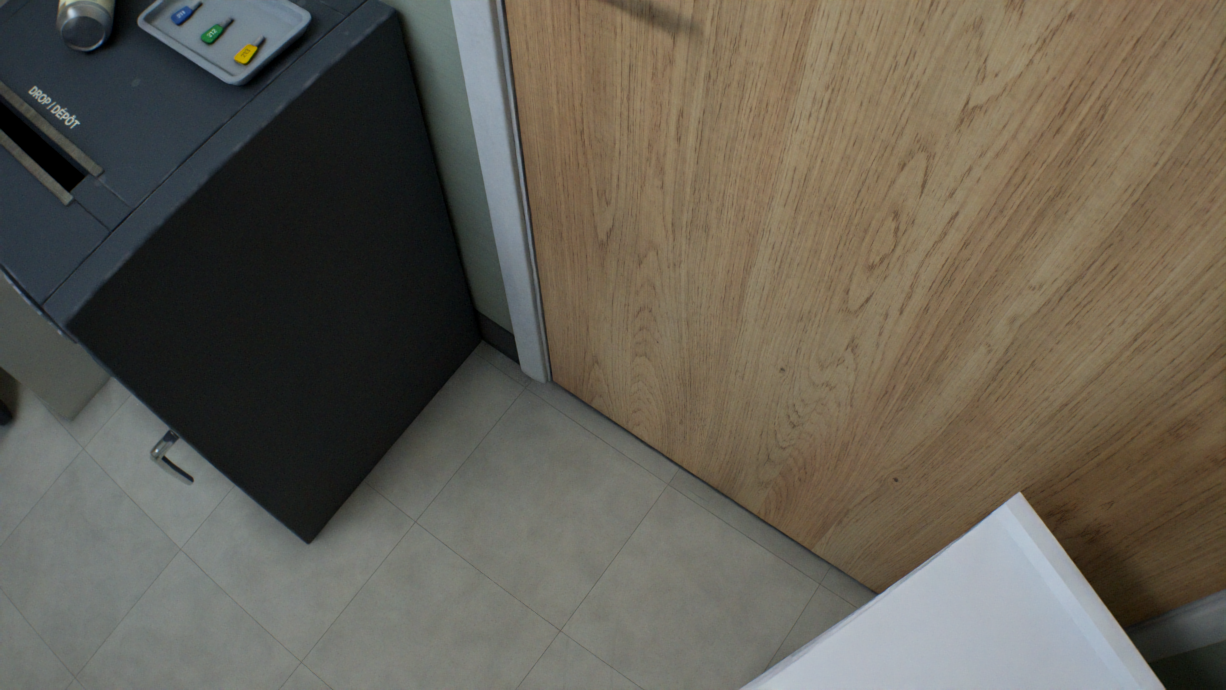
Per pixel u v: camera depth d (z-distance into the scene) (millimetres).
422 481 1503
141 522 1454
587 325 1296
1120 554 866
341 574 1424
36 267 768
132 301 809
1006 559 585
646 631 1389
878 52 596
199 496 1481
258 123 847
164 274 831
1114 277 604
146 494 1479
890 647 558
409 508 1481
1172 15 430
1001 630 561
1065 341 691
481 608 1404
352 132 979
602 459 1525
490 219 1218
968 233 675
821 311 893
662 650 1375
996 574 580
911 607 571
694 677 1354
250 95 865
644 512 1482
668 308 1098
